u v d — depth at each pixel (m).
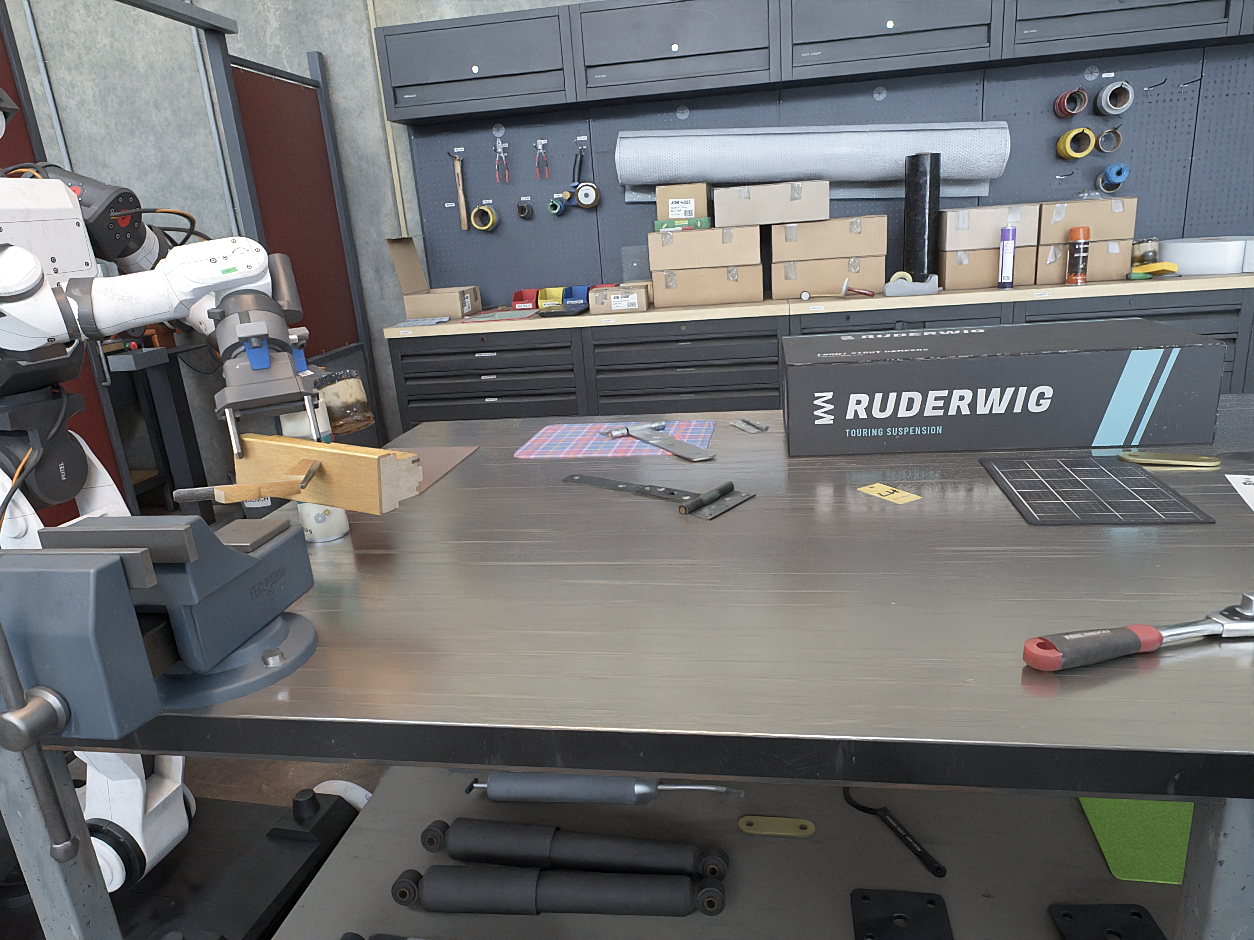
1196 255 3.018
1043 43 3.050
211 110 3.770
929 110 3.378
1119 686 0.725
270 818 1.696
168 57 3.746
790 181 3.357
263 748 0.792
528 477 1.466
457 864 1.480
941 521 1.123
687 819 1.546
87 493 1.388
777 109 3.452
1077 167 3.369
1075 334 1.483
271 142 3.249
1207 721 0.670
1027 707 0.706
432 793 1.673
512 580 1.042
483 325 3.296
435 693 0.798
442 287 3.867
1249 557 0.949
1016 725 0.683
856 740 0.683
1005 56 3.078
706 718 0.725
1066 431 1.385
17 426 1.221
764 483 1.336
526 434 1.773
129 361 3.499
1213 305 2.943
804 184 3.124
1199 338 1.358
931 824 1.487
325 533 1.223
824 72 3.174
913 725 0.694
